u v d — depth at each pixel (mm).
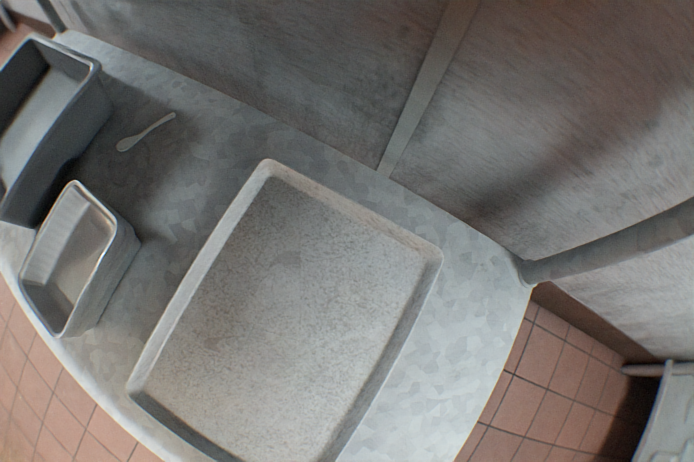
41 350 553
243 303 428
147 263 437
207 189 485
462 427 375
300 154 515
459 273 462
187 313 416
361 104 453
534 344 653
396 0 267
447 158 449
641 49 140
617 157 243
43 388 513
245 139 520
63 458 440
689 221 147
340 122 525
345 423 373
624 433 518
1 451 360
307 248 462
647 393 564
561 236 424
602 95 207
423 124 416
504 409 593
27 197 382
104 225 404
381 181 507
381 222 462
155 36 562
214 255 447
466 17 239
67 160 456
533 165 349
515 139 335
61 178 458
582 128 254
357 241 470
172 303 399
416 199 500
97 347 380
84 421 506
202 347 401
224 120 531
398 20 289
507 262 471
